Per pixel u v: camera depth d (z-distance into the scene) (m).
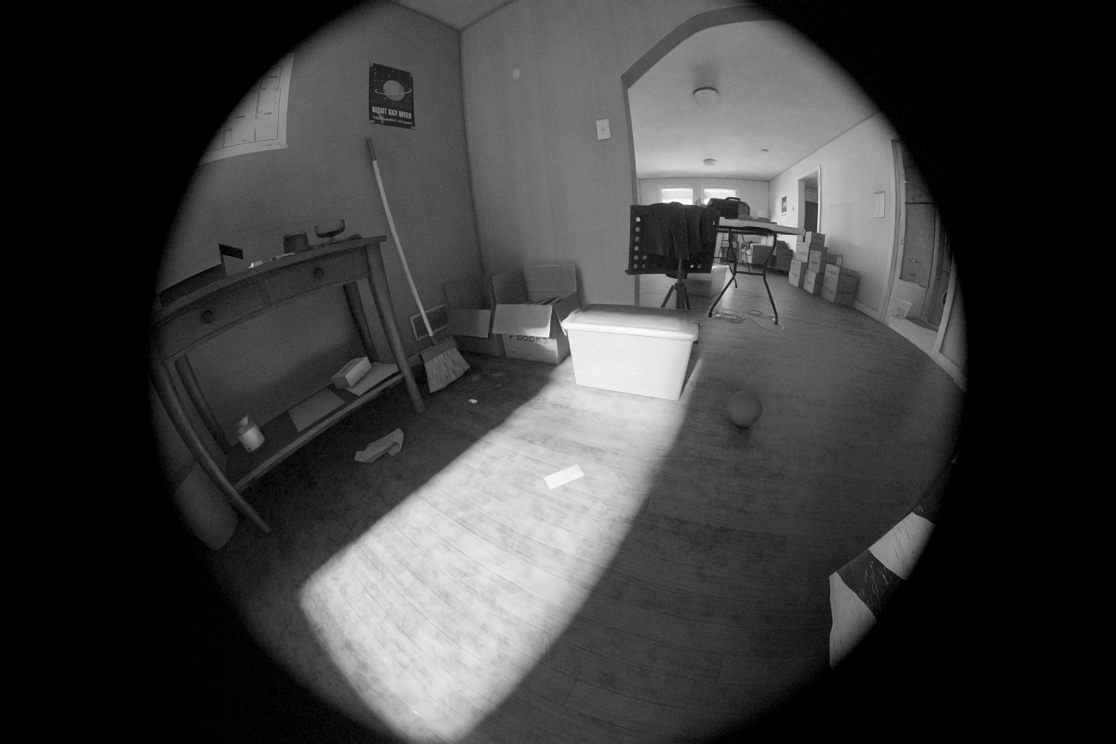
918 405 0.522
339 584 0.360
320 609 0.288
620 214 1.209
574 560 0.465
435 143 1.156
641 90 1.916
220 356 0.481
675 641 0.280
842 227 2.062
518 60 0.940
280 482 0.609
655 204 0.998
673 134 3.080
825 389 0.827
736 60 1.042
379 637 0.278
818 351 1.144
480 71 1.045
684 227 0.985
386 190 1.004
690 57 1.193
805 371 0.982
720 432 0.750
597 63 0.825
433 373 1.144
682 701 0.175
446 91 1.063
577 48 0.804
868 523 0.307
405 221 1.156
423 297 1.371
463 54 0.997
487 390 1.142
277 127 0.419
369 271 0.734
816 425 0.666
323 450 0.791
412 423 0.949
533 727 0.165
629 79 0.875
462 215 1.499
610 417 0.899
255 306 0.417
